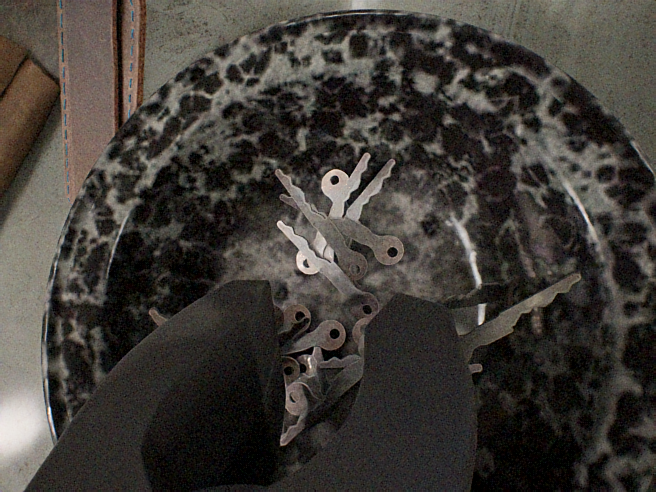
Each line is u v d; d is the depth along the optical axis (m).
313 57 0.172
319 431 0.181
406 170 0.194
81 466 0.080
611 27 0.195
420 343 0.109
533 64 0.149
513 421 0.161
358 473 0.077
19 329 0.235
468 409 0.089
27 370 0.230
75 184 0.219
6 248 0.246
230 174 0.199
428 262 0.193
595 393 0.137
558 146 0.147
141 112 0.181
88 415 0.089
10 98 0.258
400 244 0.191
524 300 0.155
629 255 0.136
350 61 0.169
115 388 0.095
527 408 0.159
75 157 0.212
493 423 0.167
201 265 0.206
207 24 0.242
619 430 0.129
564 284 0.147
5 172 0.243
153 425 0.089
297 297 0.203
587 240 0.143
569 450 0.138
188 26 0.245
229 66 0.178
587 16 0.198
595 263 0.142
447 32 0.159
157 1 0.253
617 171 0.140
